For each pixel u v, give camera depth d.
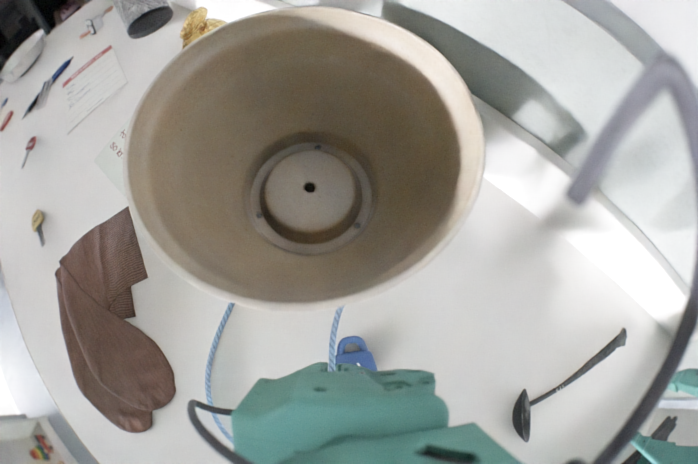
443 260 0.186
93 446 0.072
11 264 0.127
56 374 0.096
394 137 0.184
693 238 0.098
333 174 0.194
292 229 0.174
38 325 0.112
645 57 0.058
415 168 0.166
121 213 0.177
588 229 0.171
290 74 0.181
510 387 0.139
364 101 0.189
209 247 0.120
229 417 0.121
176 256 0.079
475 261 0.186
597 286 0.176
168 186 0.117
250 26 0.141
